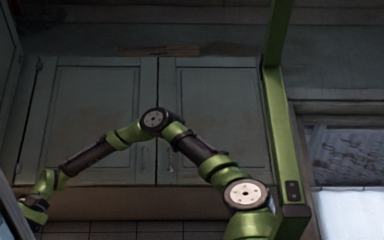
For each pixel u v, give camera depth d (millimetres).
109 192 1950
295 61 2767
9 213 849
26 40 2796
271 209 1155
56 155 1973
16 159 1956
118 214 2106
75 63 2269
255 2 2894
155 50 2398
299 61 2768
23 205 1376
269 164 1985
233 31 2895
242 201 1123
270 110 1039
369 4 2925
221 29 2902
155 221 2159
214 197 2000
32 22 2820
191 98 2170
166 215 2123
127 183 1907
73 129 2051
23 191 1929
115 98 2156
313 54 2804
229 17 2932
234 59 2317
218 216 2140
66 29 2860
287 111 1038
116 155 1982
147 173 1935
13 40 2130
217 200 2022
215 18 2928
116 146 1374
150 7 2896
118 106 2131
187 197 1996
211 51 2793
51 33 2836
